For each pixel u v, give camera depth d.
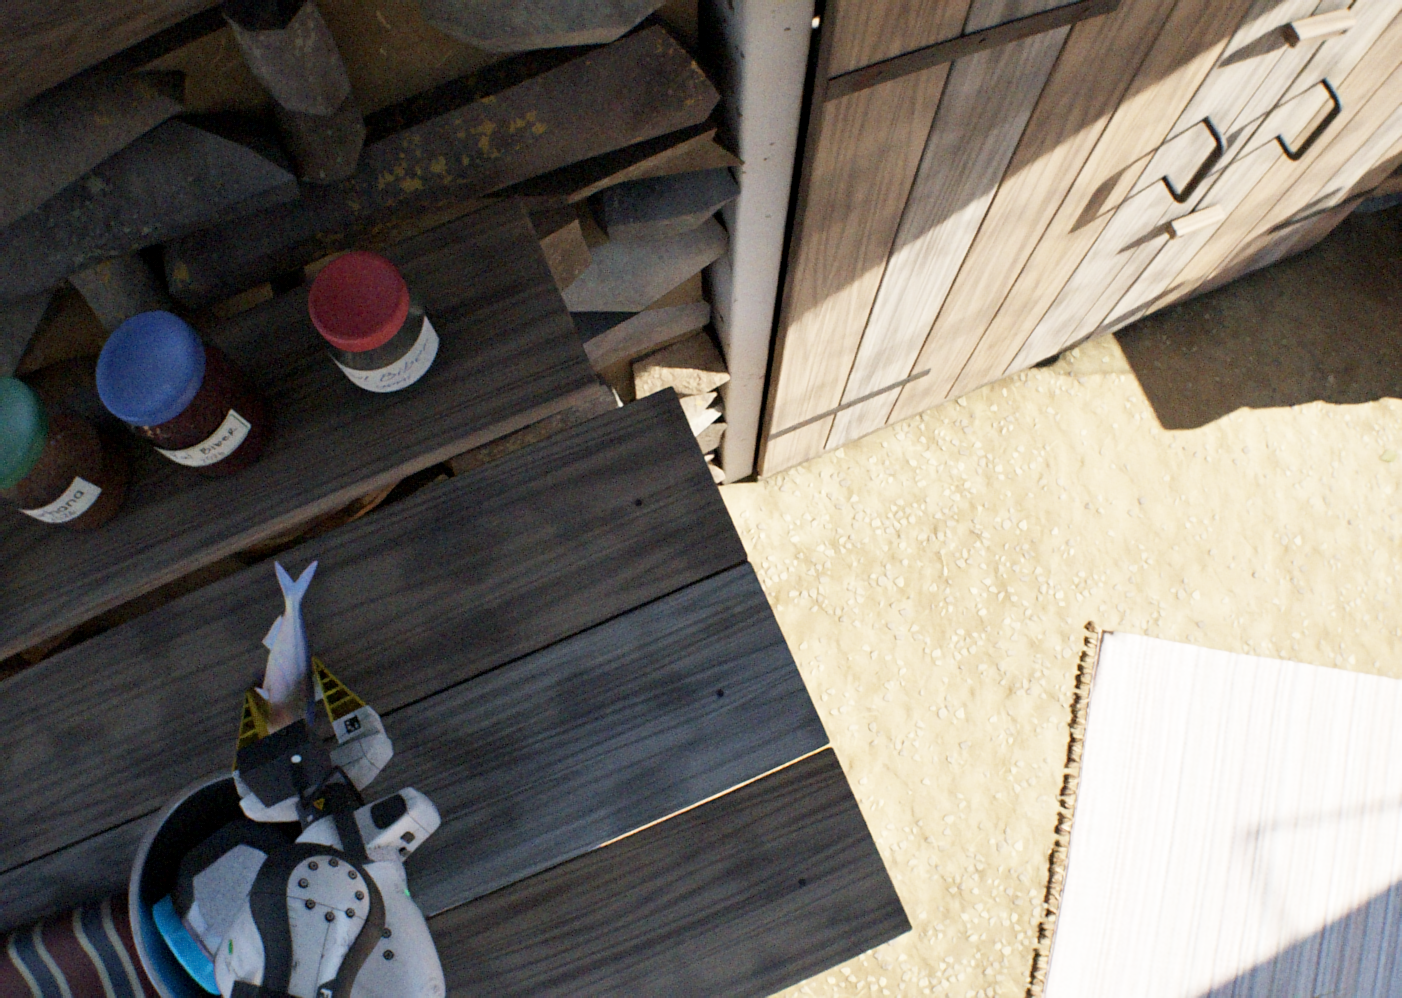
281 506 0.777
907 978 1.908
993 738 2.007
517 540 1.249
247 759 0.852
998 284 1.563
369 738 0.937
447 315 0.811
